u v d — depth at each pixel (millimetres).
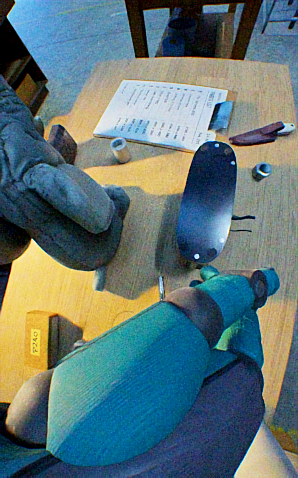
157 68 392
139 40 720
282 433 244
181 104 347
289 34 1237
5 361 291
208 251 189
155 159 331
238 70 354
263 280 64
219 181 207
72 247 201
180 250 197
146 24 1569
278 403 726
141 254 295
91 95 405
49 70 1626
